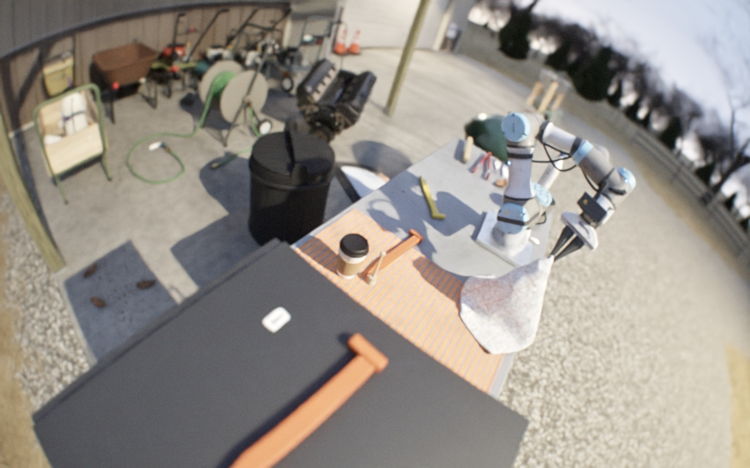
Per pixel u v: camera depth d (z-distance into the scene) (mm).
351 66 4660
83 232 1253
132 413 191
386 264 760
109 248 1266
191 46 3014
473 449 262
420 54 7390
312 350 309
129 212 1476
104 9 1737
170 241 1448
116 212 1440
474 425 284
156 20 2377
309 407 252
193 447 195
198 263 1417
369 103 3555
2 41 818
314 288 367
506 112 5338
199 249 1478
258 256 381
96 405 177
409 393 299
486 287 680
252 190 1430
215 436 211
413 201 1010
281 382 273
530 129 687
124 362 223
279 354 294
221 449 204
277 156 1356
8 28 808
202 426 214
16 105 1357
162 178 1756
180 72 2880
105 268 1180
